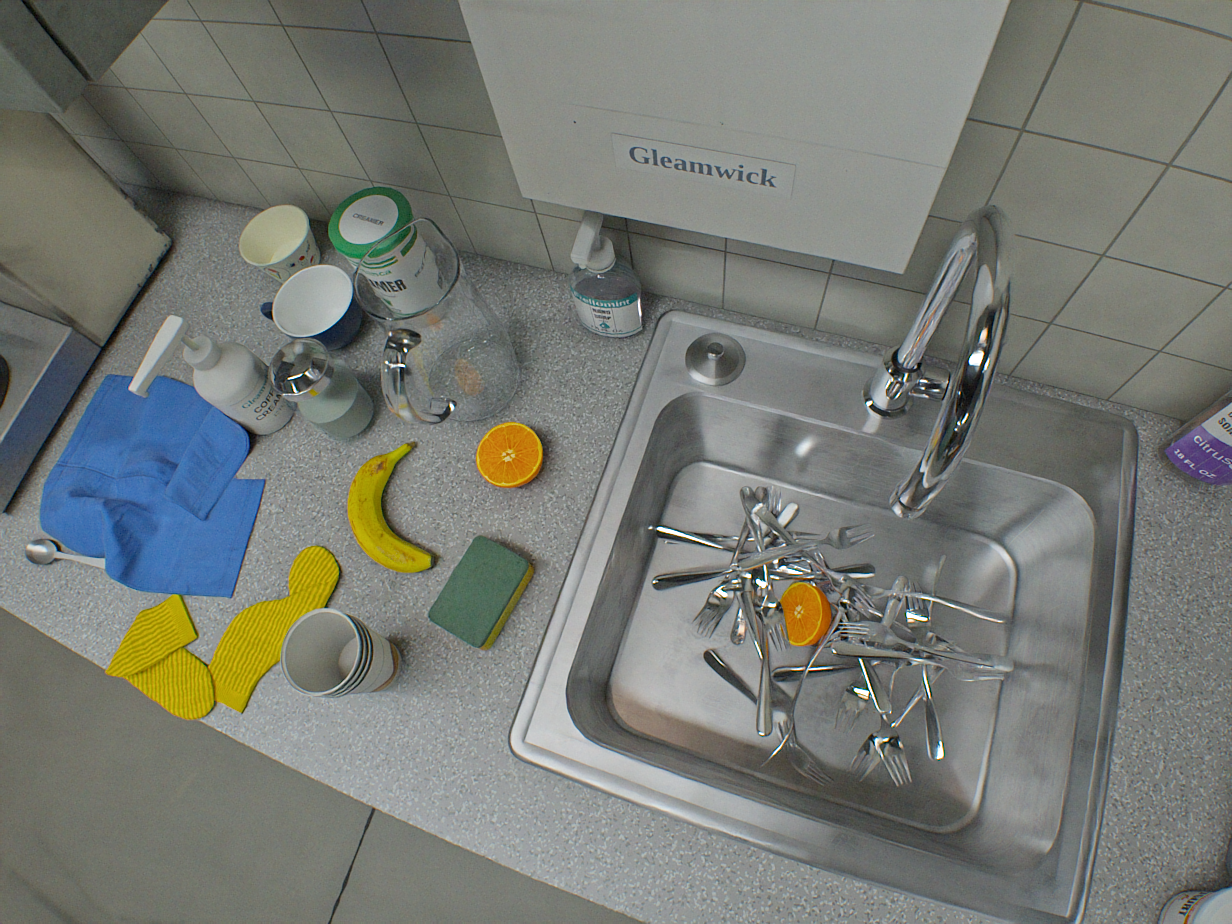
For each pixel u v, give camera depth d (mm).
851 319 759
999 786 698
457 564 729
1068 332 655
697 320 817
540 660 676
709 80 389
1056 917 536
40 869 1441
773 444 827
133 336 907
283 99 732
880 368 700
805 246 488
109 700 1608
